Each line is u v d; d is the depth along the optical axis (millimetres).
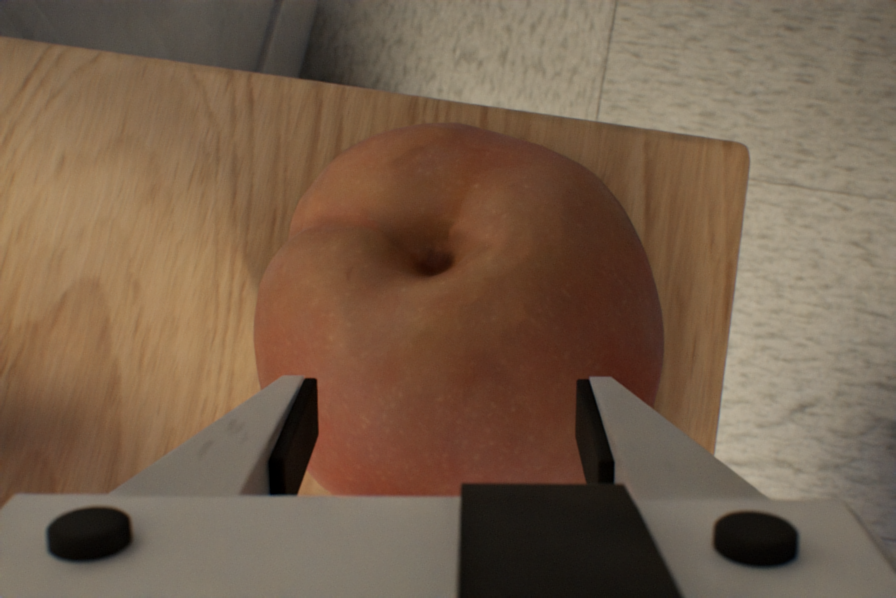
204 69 293
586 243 197
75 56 297
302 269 198
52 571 82
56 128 290
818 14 1129
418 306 186
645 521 90
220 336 269
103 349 270
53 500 94
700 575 82
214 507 93
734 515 87
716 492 126
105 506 89
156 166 285
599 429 154
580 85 1121
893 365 1013
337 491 208
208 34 896
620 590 69
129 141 288
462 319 184
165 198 282
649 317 206
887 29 1119
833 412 1003
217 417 263
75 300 275
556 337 186
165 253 277
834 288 1039
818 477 986
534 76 1128
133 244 278
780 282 1044
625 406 159
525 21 1148
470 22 1152
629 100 1113
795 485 985
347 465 196
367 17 1162
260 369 209
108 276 276
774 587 80
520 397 185
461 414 185
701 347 261
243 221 279
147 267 276
